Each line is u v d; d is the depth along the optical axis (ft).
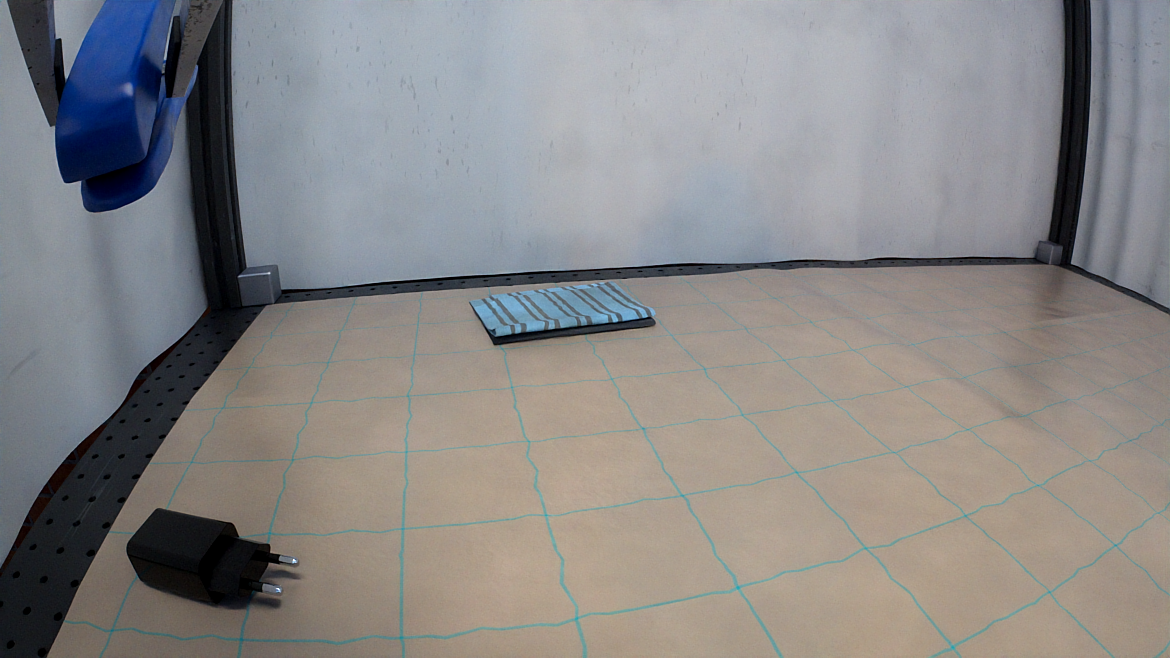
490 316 1.761
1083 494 0.892
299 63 1.773
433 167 2.051
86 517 0.783
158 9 0.436
